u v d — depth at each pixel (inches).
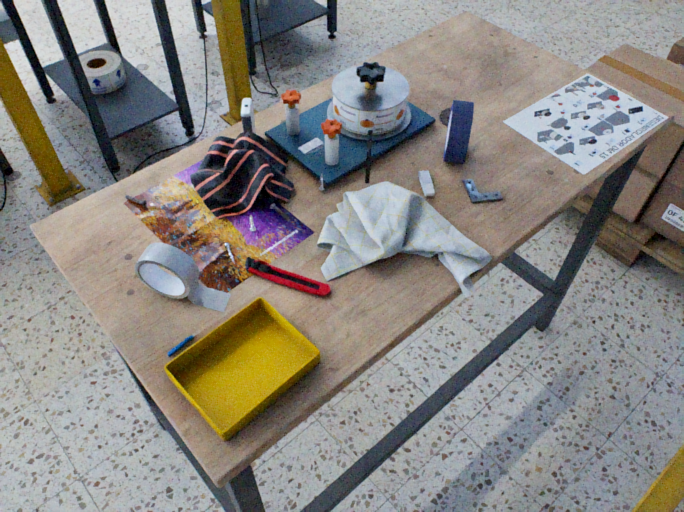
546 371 70.72
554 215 41.95
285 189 41.92
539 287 70.12
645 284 79.34
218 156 44.32
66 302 76.63
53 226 40.26
